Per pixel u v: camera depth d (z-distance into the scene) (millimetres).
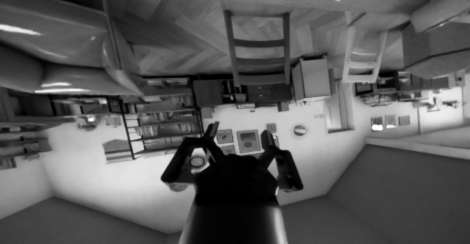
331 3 359
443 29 1090
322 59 1843
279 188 119
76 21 605
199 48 1398
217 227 66
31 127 1916
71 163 2139
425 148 2417
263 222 70
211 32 1165
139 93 1168
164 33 1121
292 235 2234
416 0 377
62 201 2103
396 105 3636
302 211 2757
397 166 2624
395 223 2086
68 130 2113
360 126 3394
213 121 2595
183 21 1010
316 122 3105
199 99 2069
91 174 2203
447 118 4128
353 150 3377
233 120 2679
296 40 1421
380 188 2556
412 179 2325
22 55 718
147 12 901
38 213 1831
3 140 1733
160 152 2133
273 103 2387
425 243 1765
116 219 2269
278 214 81
